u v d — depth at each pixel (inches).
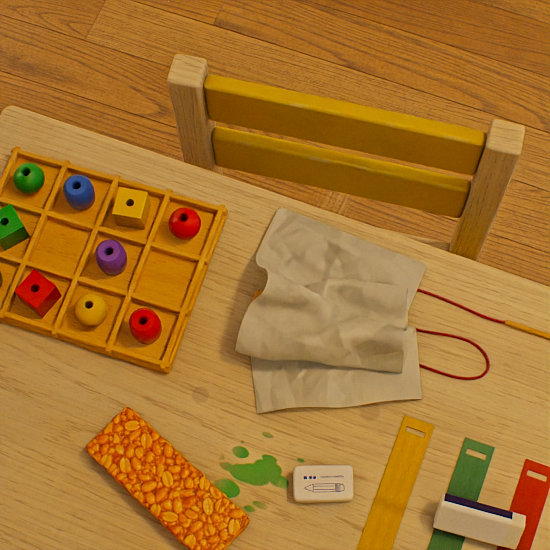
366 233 33.11
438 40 59.88
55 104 59.07
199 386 31.62
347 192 40.41
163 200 33.08
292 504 30.41
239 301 32.47
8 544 30.19
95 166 34.09
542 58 59.37
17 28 60.80
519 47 59.63
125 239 32.77
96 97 59.14
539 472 30.51
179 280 32.53
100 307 31.44
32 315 32.26
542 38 59.81
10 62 60.05
